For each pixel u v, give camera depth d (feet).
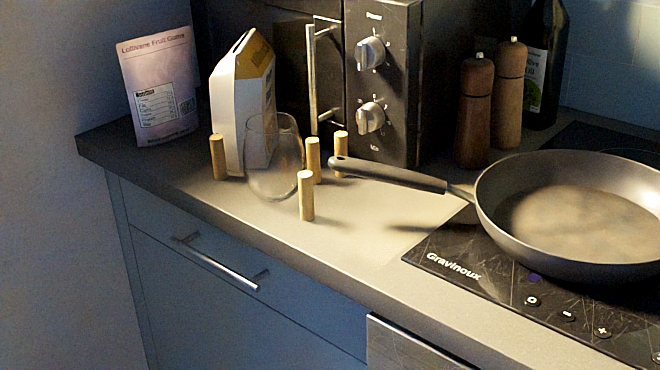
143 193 3.943
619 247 2.790
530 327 2.457
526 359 2.324
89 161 4.082
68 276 4.220
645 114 3.758
